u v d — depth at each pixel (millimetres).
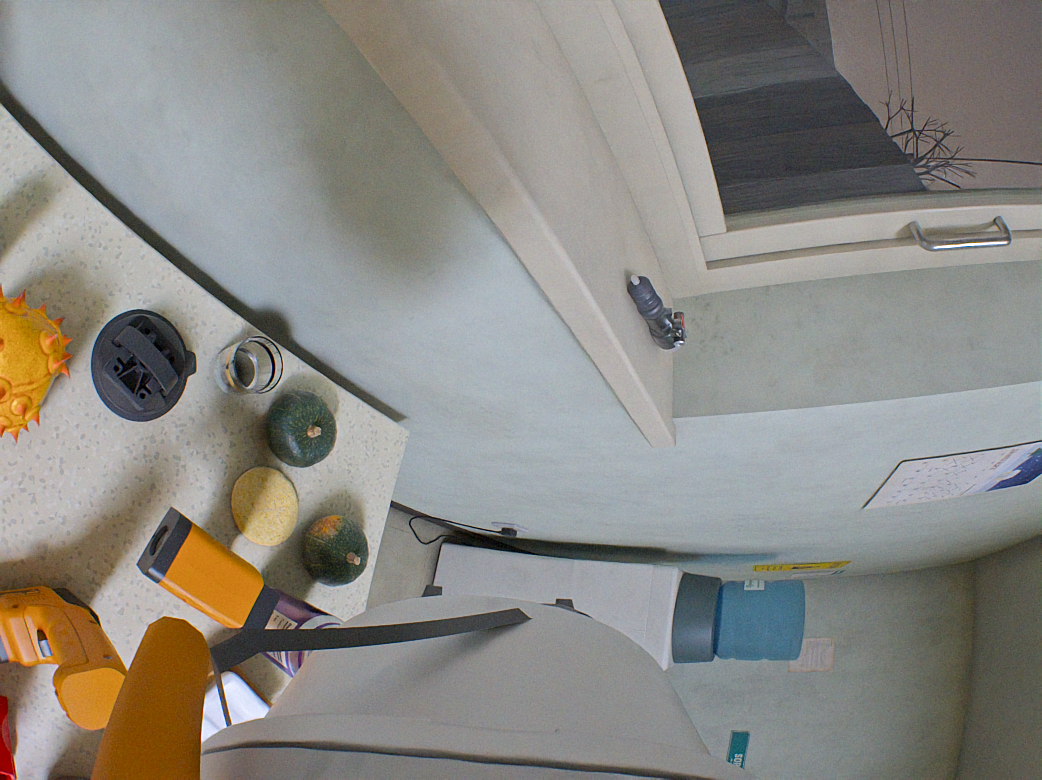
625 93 301
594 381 398
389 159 211
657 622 1093
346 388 513
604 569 1247
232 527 309
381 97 177
